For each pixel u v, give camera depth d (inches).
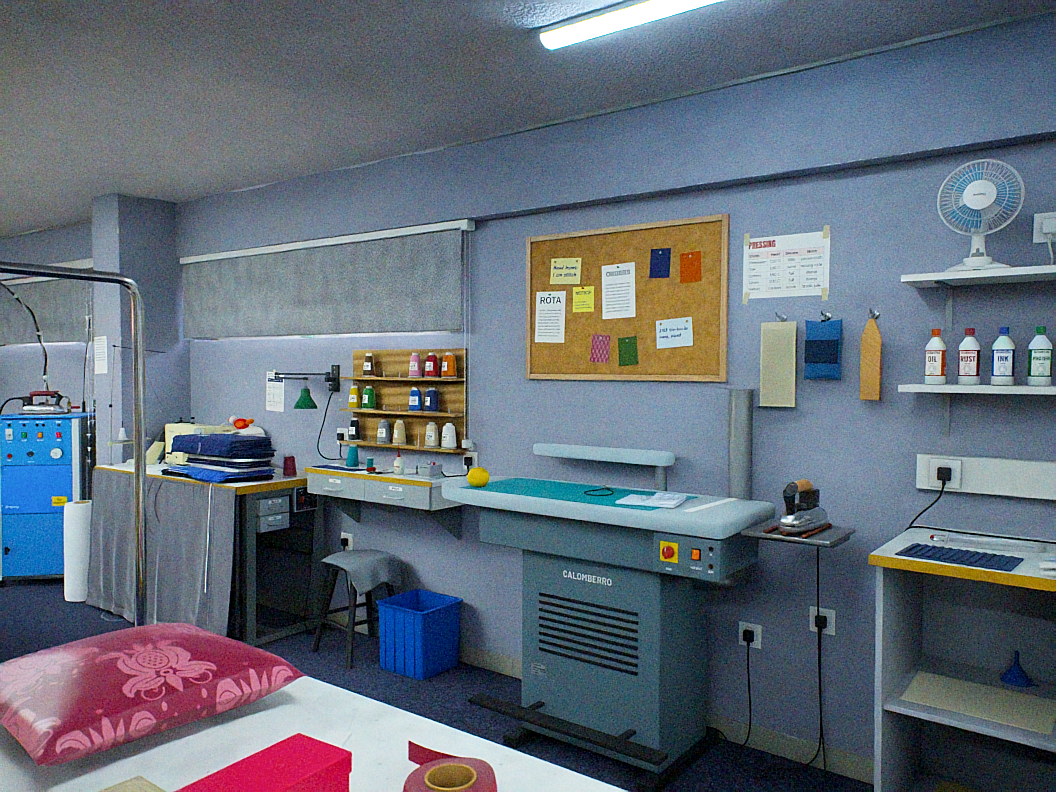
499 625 142.61
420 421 152.08
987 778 97.50
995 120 93.22
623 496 111.62
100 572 177.36
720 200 116.15
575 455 126.14
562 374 132.18
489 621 143.95
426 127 132.34
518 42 98.04
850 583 106.92
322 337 178.06
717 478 117.52
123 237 185.02
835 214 106.80
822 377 106.39
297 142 141.90
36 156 154.30
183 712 48.17
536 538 112.66
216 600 151.34
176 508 160.65
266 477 157.81
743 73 108.03
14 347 255.73
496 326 141.23
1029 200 94.15
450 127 132.23
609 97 117.39
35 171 166.10
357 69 107.27
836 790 104.05
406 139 139.30
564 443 133.33
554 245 132.80
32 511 197.96
